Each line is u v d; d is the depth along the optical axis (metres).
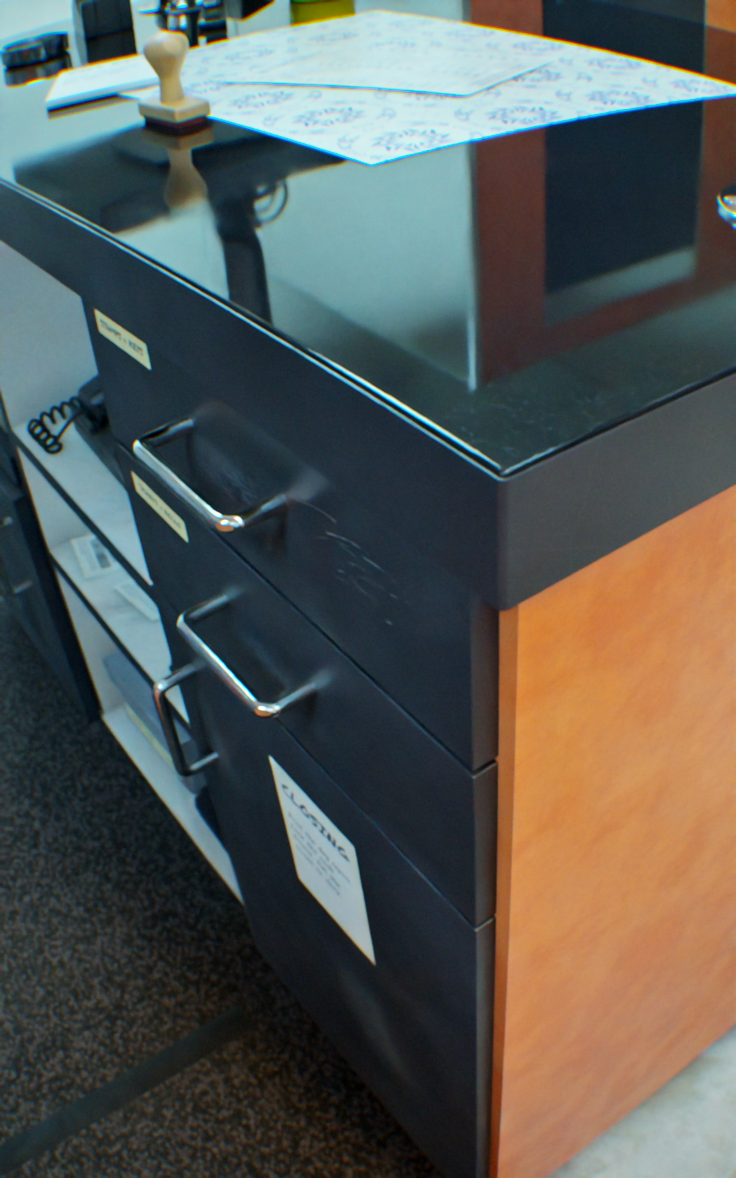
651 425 0.356
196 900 1.311
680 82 0.688
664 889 0.677
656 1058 0.930
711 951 0.832
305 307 0.417
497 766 0.483
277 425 0.440
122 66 0.814
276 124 0.625
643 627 0.471
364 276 0.436
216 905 1.304
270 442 0.485
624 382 0.363
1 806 1.429
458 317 0.403
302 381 0.403
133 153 0.610
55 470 1.004
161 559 0.727
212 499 0.585
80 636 1.288
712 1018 0.974
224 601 0.644
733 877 0.755
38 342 1.032
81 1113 1.105
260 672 0.659
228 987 1.223
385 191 0.514
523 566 0.357
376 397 0.366
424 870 0.585
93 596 1.125
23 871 1.350
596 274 0.428
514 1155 0.839
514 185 0.513
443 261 0.443
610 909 0.637
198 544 0.643
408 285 0.427
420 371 0.373
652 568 0.448
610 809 0.555
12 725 1.537
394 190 0.514
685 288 0.417
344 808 0.649
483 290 0.420
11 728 1.533
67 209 0.541
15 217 0.617
